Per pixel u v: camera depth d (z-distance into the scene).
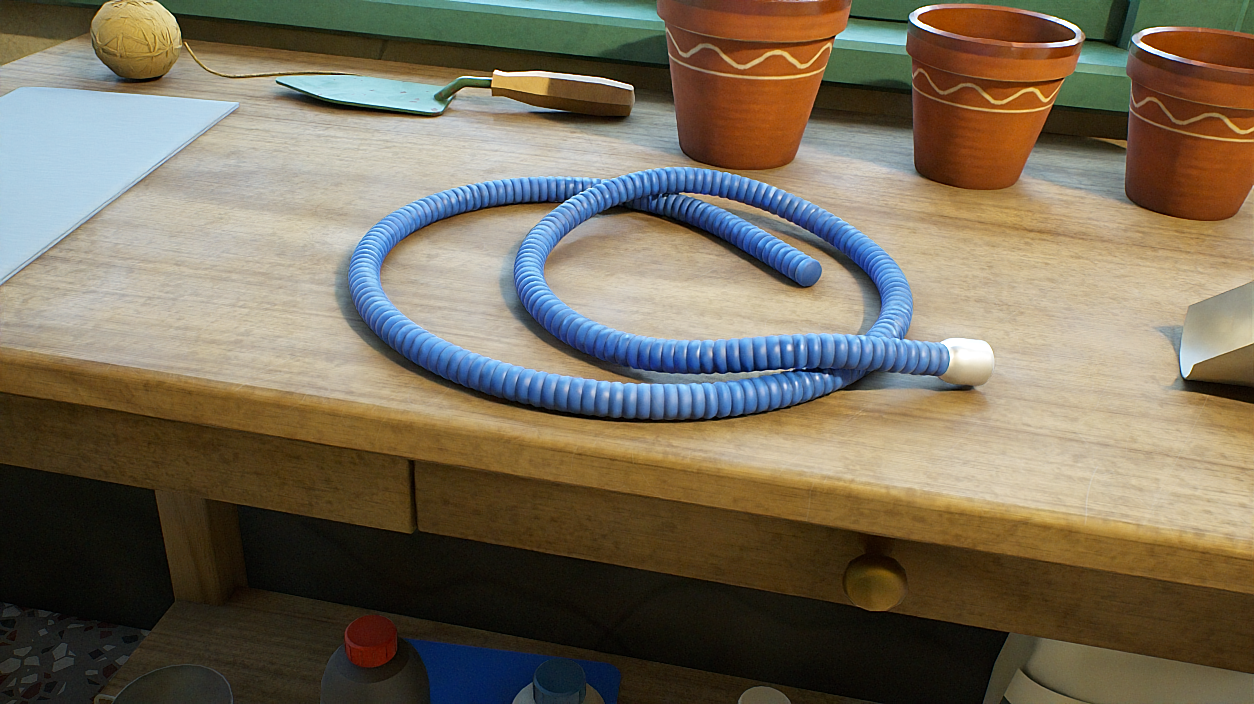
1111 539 0.477
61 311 0.590
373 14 1.003
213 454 0.647
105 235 0.674
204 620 1.242
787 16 0.751
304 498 0.649
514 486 0.612
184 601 1.266
